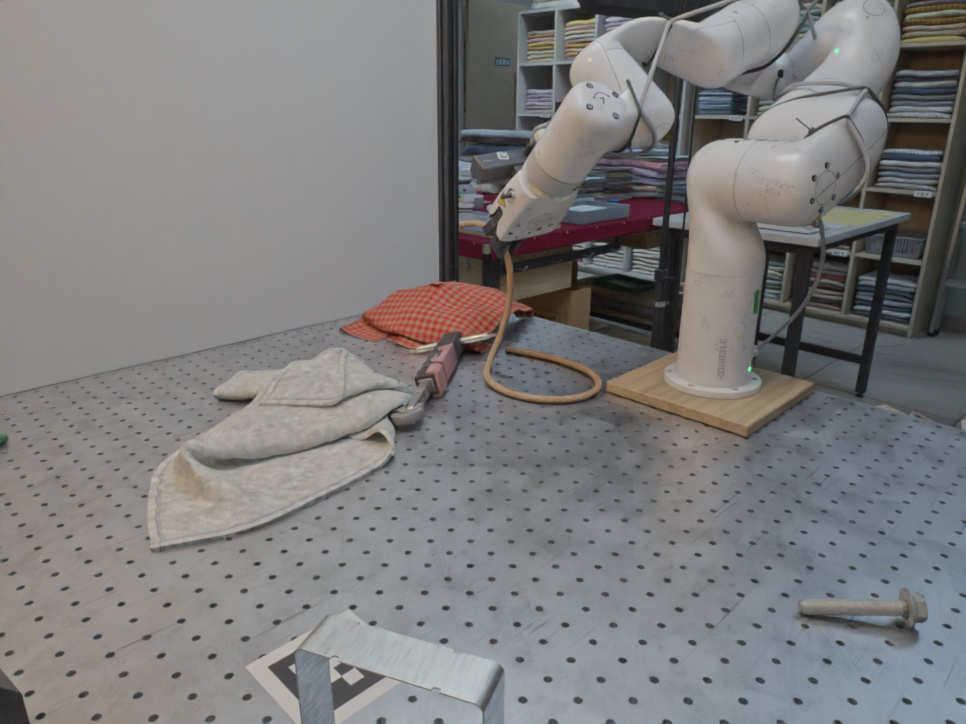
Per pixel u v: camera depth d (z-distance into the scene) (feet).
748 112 13.273
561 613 1.749
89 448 2.579
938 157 11.417
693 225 2.877
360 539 2.046
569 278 7.863
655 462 2.512
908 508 2.226
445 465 2.479
